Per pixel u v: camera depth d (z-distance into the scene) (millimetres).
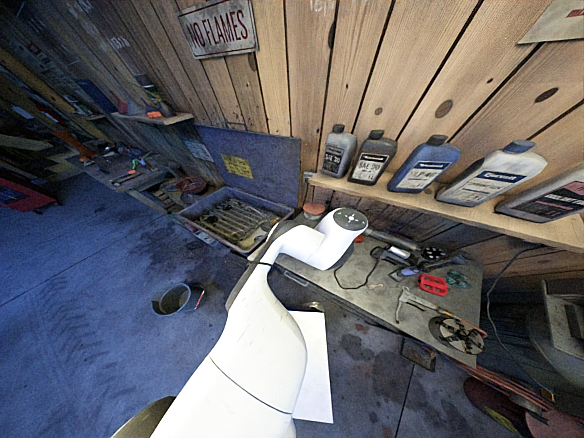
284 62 488
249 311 181
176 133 1222
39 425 1024
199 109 859
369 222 936
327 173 618
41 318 1484
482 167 362
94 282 1697
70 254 1993
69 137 1841
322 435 909
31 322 1467
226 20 469
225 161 1052
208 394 125
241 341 156
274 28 435
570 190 325
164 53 676
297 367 150
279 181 920
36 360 1264
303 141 695
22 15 955
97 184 3204
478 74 333
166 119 861
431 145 379
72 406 1071
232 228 1185
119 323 1401
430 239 804
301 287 1487
